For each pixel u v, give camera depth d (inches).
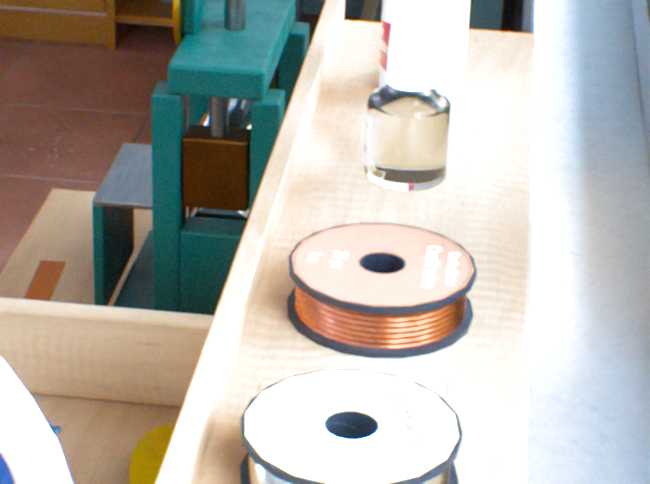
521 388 22.13
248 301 23.21
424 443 19.62
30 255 51.80
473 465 20.57
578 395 26.96
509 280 24.67
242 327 22.82
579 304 29.52
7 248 121.19
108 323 36.64
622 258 31.07
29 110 142.56
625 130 36.17
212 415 20.81
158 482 19.11
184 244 45.43
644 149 35.35
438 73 29.88
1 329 36.96
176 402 37.30
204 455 20.43
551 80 38.47
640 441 25.89
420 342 22.81
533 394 26.93
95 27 155.66
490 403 21.79
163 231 45.33
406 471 19.12
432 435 19.76
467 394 21.95
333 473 19.03
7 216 125.53
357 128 29.19
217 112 44.06
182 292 46.05
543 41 40.60
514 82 31.29
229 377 21.99
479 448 20.89
